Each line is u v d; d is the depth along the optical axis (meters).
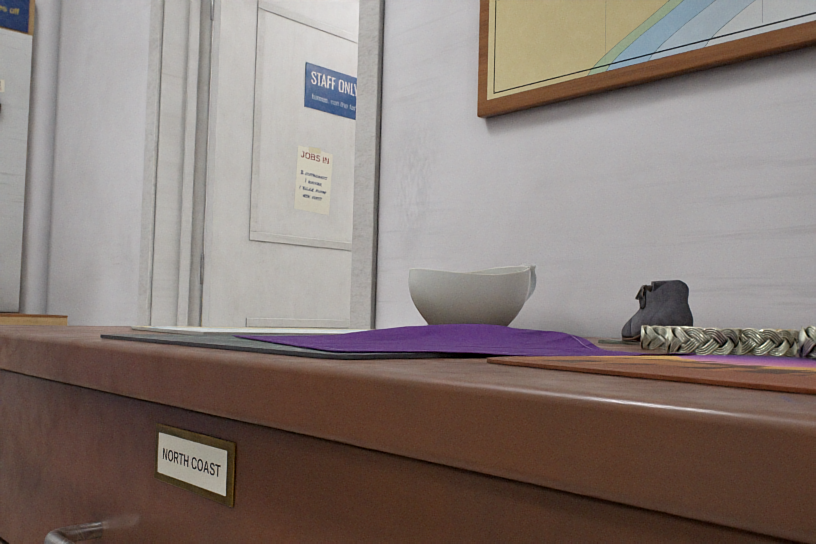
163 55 2.309
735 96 1.038
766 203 1.001
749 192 1.018
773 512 0.198
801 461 0.194
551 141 1.255
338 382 0.329
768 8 0.990
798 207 0.972
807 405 0.218
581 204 1.207
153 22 2.334
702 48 1.052
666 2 1.095
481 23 1.350
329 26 2.692
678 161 1.093
